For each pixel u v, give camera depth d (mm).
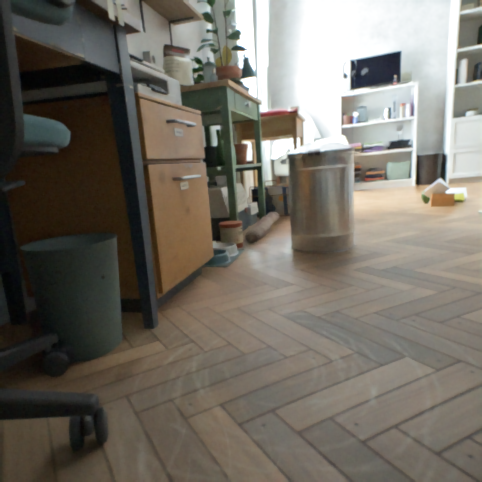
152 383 782
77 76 975
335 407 665
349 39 4611
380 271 1389
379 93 4588
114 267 927
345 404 671
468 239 1755
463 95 4393
